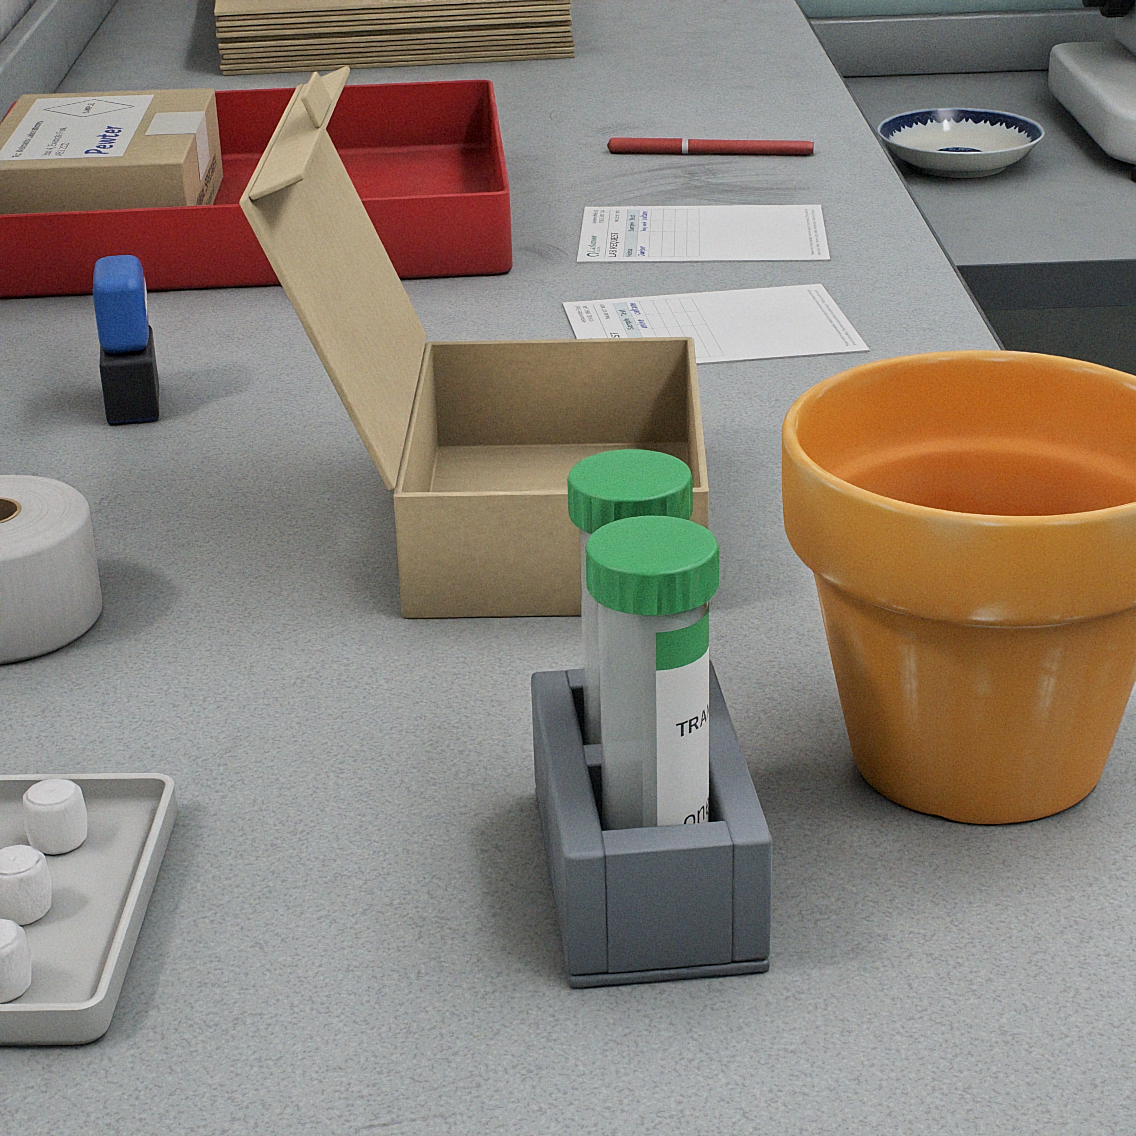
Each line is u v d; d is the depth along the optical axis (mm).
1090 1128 607
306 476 1016
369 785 776
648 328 1175
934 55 2265
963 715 712
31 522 863
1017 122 2004
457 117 1477
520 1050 644
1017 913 698
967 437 791
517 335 1174
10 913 694
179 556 944
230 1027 657
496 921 701
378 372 901
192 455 1041
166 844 737
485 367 1016
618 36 1782
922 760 731
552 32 1712
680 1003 661
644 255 1283
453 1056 642
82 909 706
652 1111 618
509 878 722
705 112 1567
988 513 794
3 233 1228
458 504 863
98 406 1099
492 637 871
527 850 737
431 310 1212
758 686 831
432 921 702
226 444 1052
